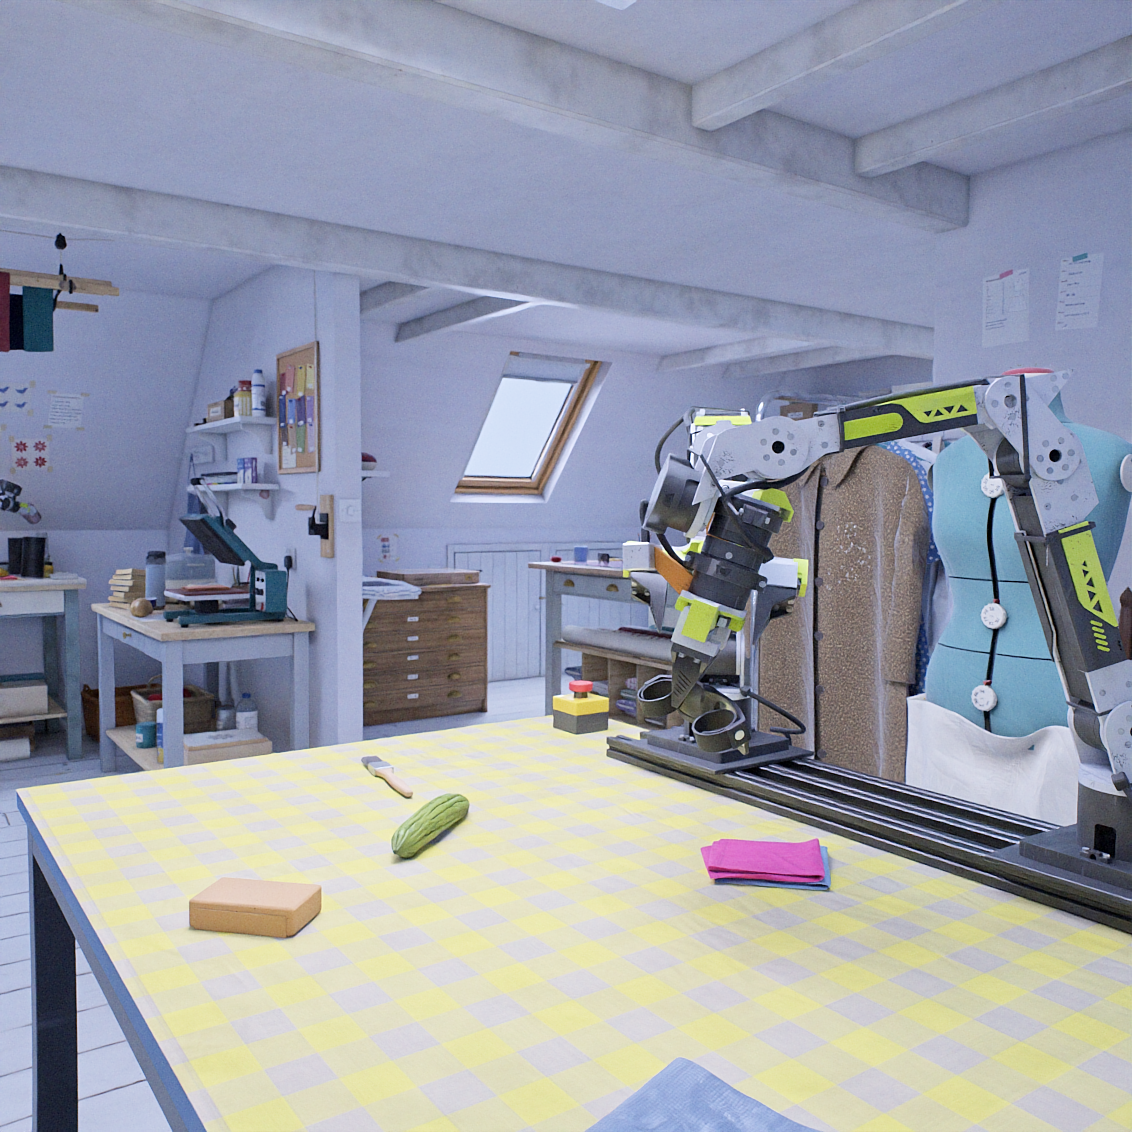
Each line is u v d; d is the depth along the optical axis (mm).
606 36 2176
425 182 3155
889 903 947
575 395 6688
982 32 2148
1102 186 2744
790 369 6572
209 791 1310
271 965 813
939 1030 715
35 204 3071
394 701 5694
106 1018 2419
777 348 5799
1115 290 2723
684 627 851
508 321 5446
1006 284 2980
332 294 3734
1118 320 2719
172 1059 673
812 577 2559
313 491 3956
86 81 2421
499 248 3938
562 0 2023
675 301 4534
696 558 923
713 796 1295
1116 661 909
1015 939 868
